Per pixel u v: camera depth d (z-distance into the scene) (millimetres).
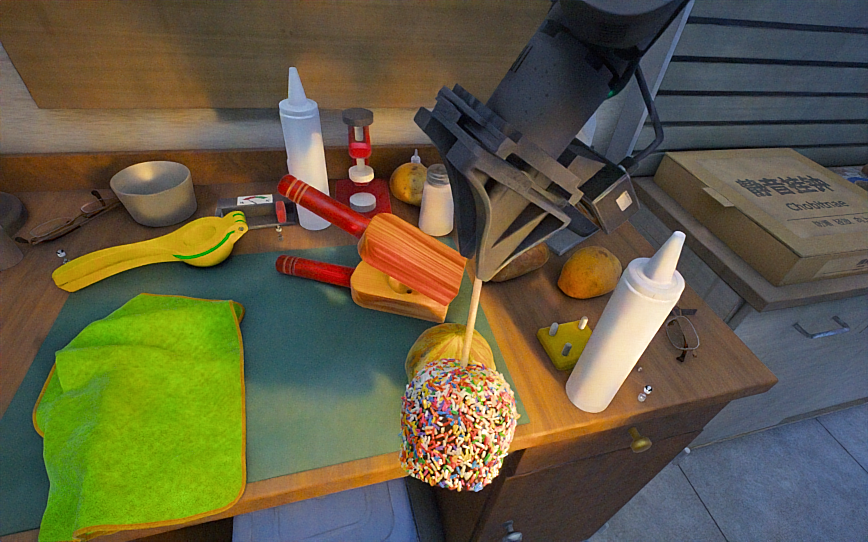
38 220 605
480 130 225
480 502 683
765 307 641
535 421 449
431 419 278
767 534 1145
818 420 1436
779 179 806
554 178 251
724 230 739
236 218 553
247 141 701
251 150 697
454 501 890
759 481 1254
